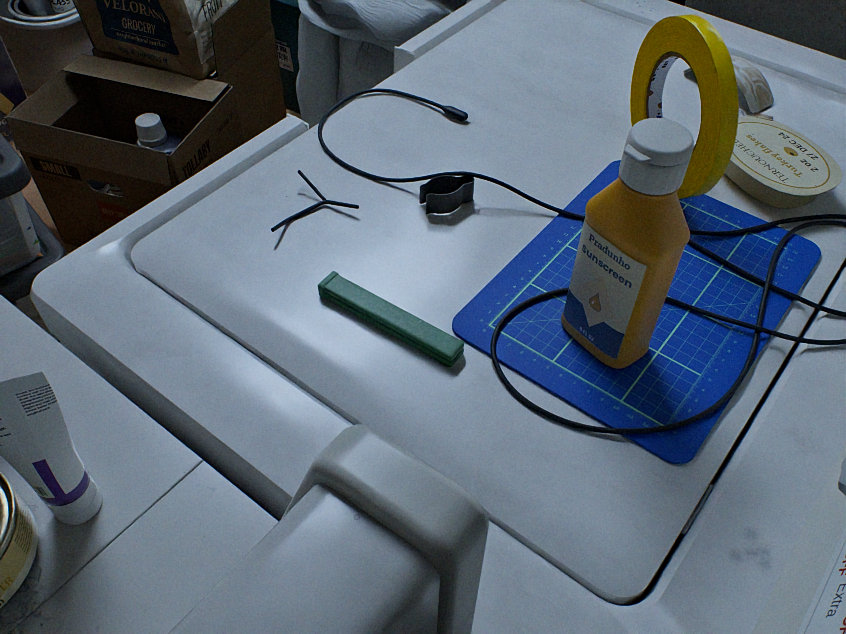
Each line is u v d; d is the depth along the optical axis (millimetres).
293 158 633
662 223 406
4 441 357
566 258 555
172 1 1566
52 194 1748
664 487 437
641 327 461
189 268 548
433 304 527
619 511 427
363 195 603
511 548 413
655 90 596
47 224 1923
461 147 646
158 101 1801
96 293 532
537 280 540
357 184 612
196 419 467
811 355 504
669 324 515
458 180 590
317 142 648
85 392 470
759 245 567
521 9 806
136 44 1713
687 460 446
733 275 546
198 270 546
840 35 1061
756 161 600
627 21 794
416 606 230
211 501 423
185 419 473
